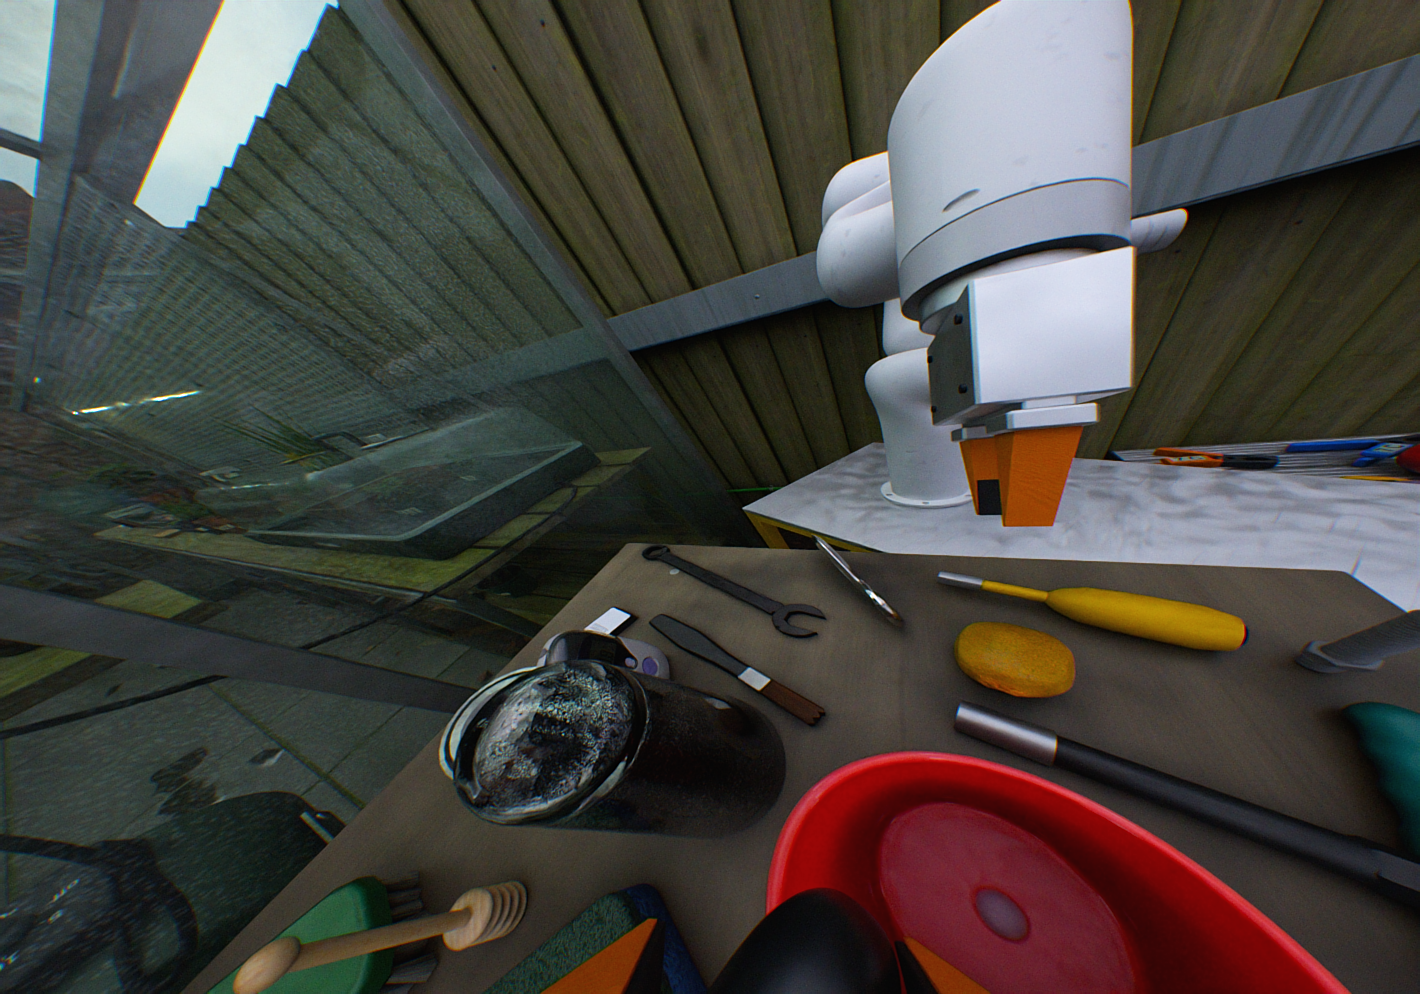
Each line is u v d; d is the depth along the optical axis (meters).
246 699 1.273
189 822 0.392
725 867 0.161
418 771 0.239
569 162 0.627
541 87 0.555
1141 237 0.142
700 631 0.283
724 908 0.150
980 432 0.196
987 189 0.134
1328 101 0.374
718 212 0.628
